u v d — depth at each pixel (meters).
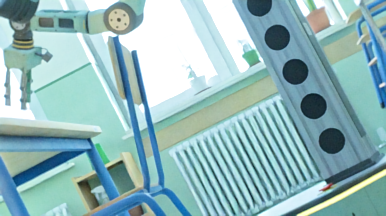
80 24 2.571
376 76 4.461
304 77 2.036
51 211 5.503
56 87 5.638
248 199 5.352
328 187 1.921
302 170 5.337
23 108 2.695
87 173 5.592
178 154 5.539
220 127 5.416
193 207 5.515
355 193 1.884
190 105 5.476
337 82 2.113
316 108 2.032
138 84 2.567
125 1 2.508
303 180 5.344
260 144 5.490
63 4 5.725
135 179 5.256
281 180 5.341
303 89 2.044
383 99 4.452
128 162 5.313
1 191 2.150
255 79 5.512
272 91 5.492
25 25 2.619
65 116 5.624
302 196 2.176
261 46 2.062
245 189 5.360
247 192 5.362
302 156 5.461
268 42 2.056
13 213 2.142
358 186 1.898
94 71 5.617
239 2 2.077
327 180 2.032
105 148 5.588
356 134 2.010
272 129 5.362
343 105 2.044
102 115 5.600
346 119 2.014
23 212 2.143
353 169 2.012
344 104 2.053
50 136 2.745
